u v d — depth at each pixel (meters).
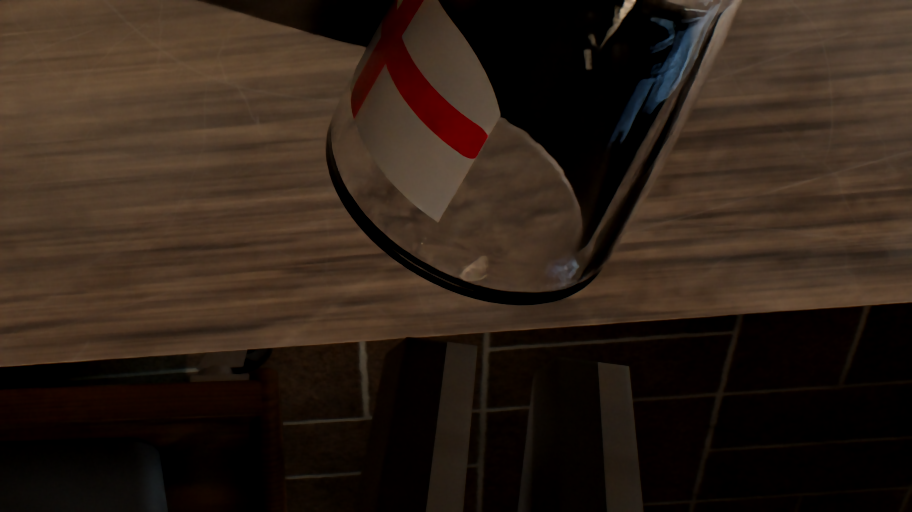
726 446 1.989
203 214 0.326
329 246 0.335
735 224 0.332
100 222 0.328
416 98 0.245
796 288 0.349
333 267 0.341
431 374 0.160
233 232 0.331
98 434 1.684
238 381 1.644
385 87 0.252
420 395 0.156
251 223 0.329
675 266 0.343
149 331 0.357
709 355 1.835
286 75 0.296
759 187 0.323
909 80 0.300
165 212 0.326
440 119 0.242
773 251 0.339
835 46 0.293
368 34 0.288
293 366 1.837
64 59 0.292
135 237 0.332
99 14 0.283
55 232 0.330
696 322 1.784
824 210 0.329
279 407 1.630
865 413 1.936
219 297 0.348
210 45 0.290
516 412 1.920
